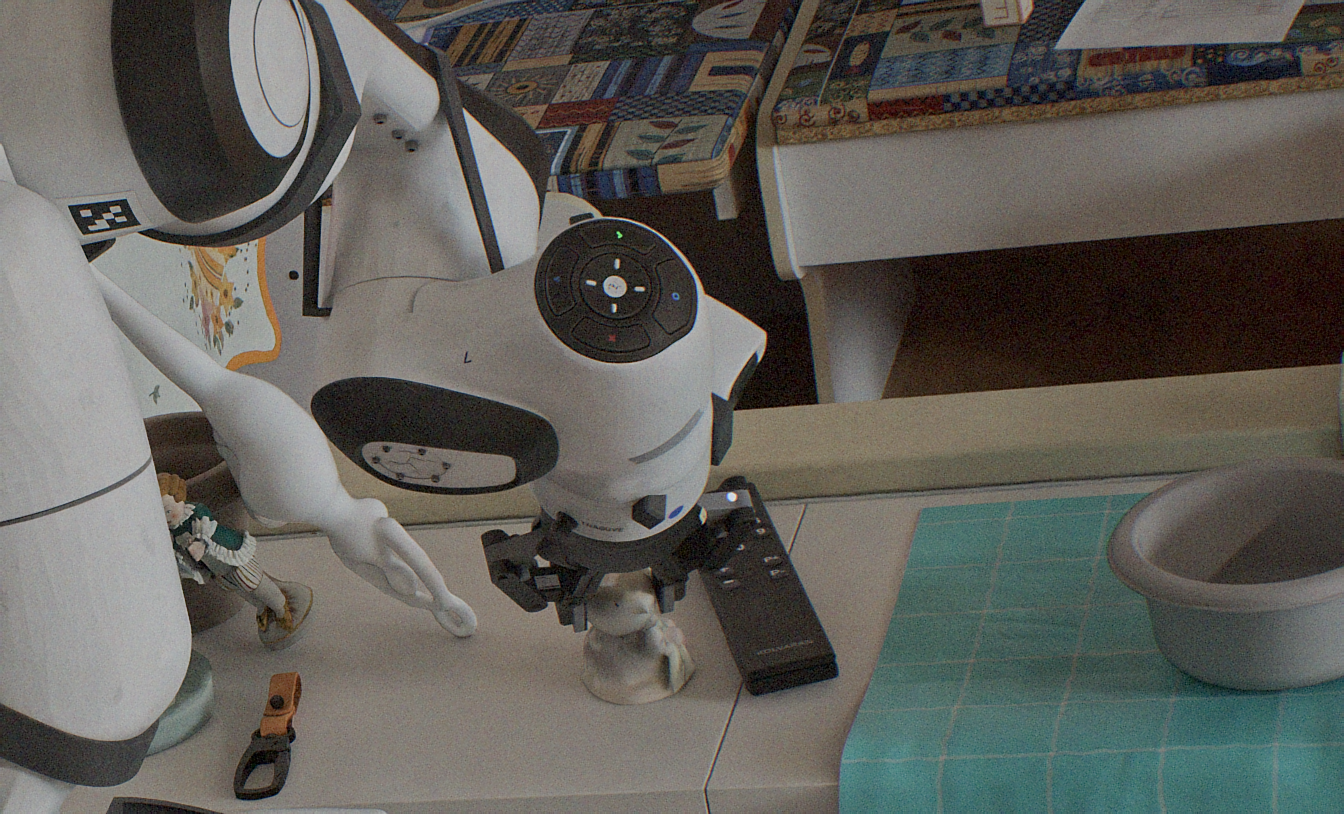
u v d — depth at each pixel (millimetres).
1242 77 3621
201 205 1430
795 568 2153
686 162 3718
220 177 1416
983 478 2189
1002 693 1977
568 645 2134
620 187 3746
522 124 1828
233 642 2229
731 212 3863
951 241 3812
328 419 1800
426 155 1804
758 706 2027
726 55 3927
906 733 1954
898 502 2196
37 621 1391
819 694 2024
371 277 1793
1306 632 1892
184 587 2227
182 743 2135
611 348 1727
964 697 1981
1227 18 3693
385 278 1790
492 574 1969
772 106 3836
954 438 2202
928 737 1946
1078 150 3732
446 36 4159
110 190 1427
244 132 1409
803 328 4423
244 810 2056
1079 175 3743
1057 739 1918
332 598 2250
